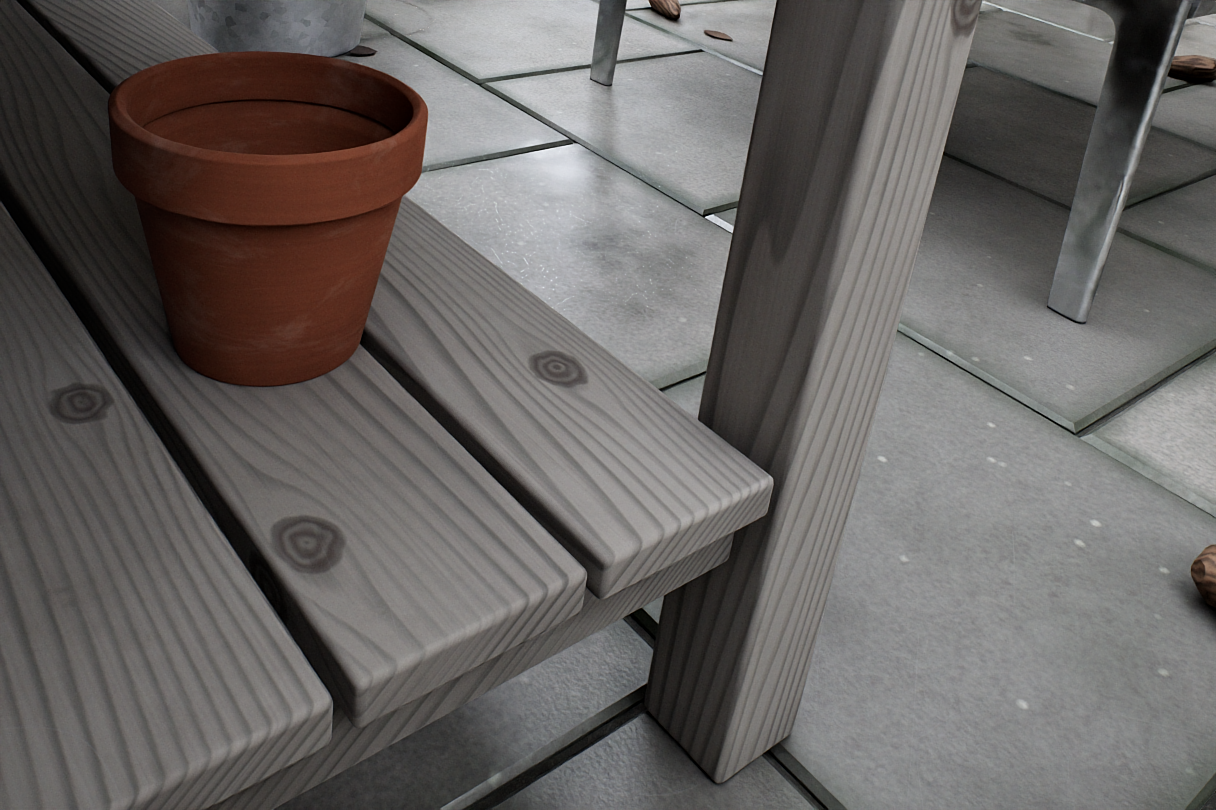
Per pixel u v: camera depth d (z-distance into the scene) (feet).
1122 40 3.035
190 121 1.613
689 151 4.124
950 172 4.260
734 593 1.613
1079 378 2.974
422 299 1.790
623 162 3.949
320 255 1.435
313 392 1.530
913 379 2.868
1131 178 3.089
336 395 1.530
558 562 1.292
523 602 1.232
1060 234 3.845
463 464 1.431
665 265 3.273
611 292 3.086
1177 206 4.230
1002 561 2.272
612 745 1.761
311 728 1.079
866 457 2.537
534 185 3.676
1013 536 2.348
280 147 1.693
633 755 1.749
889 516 2.358
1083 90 5.535
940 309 3.233
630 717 1.839
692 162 4.029
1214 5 3.145
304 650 1.199
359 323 1.587
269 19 4.358
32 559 1.199
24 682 1.060
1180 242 3.913
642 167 3.929
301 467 1.387
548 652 1.398
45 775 0.978
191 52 2.712
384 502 1.348
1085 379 2.973
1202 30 7.161
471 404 1.550
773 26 1.401
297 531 1.286
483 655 1.213
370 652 1.142
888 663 1.987
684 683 1.733
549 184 3.698
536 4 5.732
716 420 1.588
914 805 1.730
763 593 1.574
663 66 5.035
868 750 1.813
